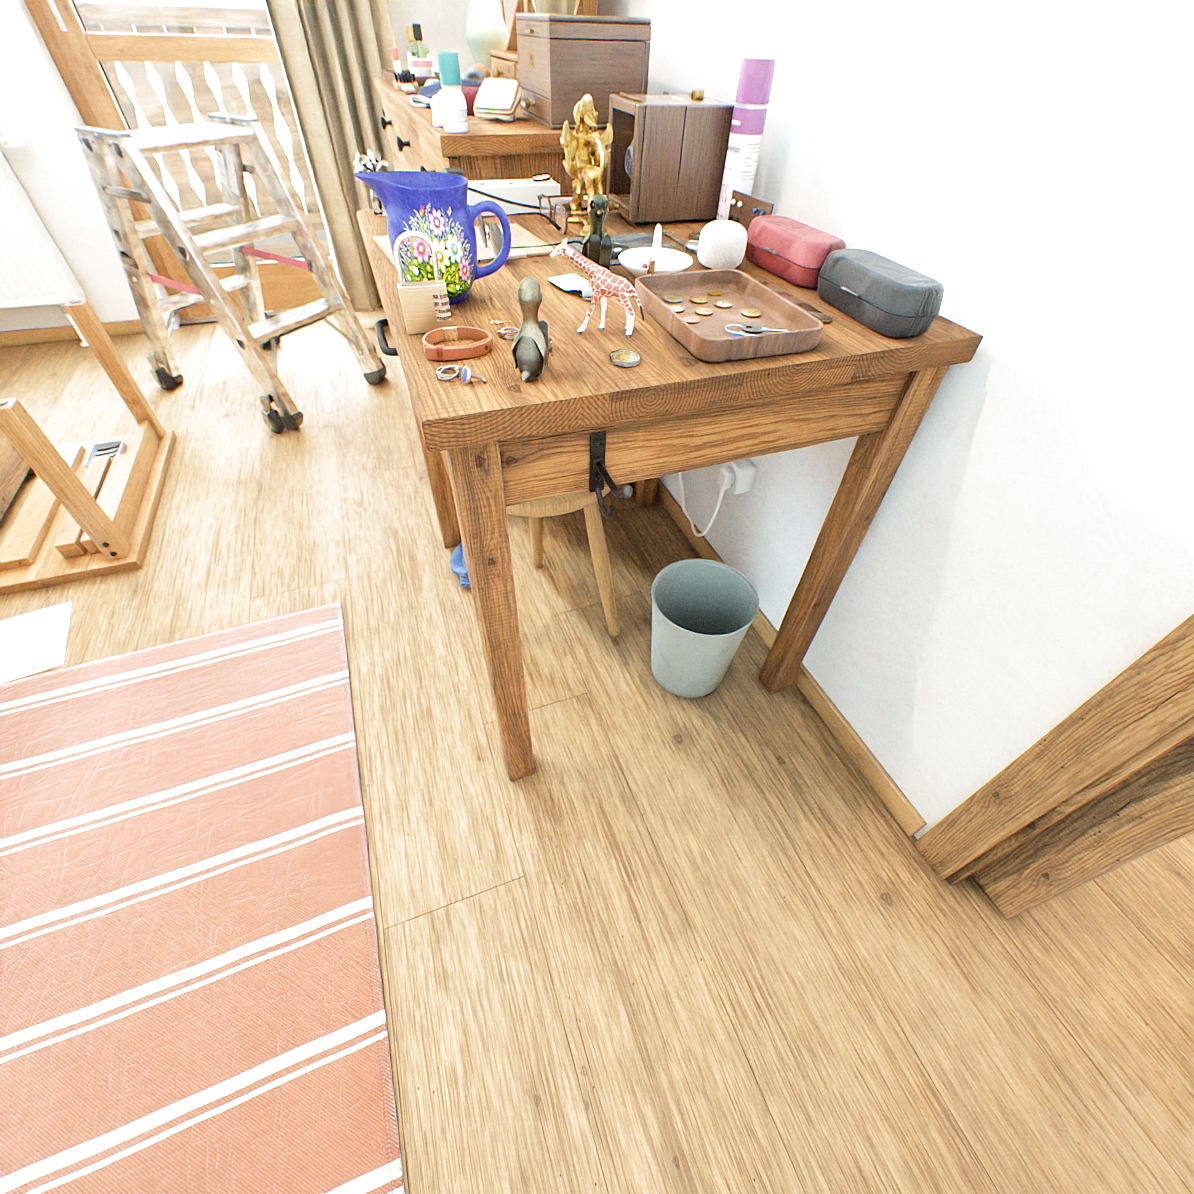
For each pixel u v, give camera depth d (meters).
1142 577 0.583
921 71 0.672
